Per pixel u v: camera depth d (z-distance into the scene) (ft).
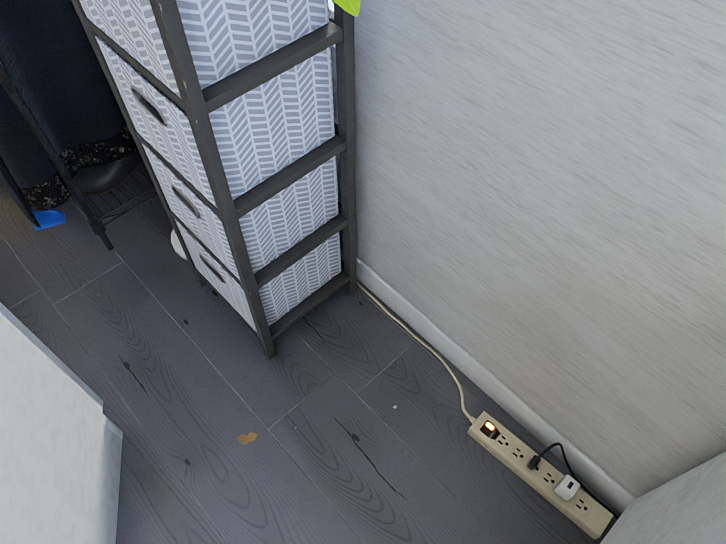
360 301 4.503
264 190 2.941
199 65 2.245
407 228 3.568
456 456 3.809
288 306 4.060
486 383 3.959
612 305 2.575
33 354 2.830
